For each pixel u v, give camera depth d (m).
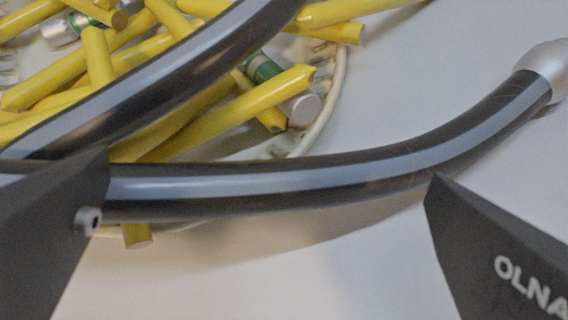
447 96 0.174
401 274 0.144
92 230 0.085
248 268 0.151
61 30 0.196
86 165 0.085
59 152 0.120
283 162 0.117
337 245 0.151
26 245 0.069
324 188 0.118
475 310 0.087
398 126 0.170
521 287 0.074
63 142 0.119
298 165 0.118
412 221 0.152
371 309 0.140
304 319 0.141
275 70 0.158
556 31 0.183
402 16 0.197
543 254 0.071
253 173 0.112
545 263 0.070
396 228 0.151
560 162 0.155
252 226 0.158
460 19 0.192
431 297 0.140
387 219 0.153
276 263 0.151
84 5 0.181
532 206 0.149
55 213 0.076
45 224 0.073
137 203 0.105
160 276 0.154
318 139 0.172
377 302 0.141
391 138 0.168
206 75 0.124
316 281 0.146
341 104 0.179
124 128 0.121
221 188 0.109
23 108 0.159
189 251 0.157
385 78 0.182
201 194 0.107
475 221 0.087
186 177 0.107
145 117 0.122
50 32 0.196
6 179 0.104
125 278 0.155
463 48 0.184
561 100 0.167
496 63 0.179
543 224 0.146
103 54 0.157
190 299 0.149
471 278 0.088
